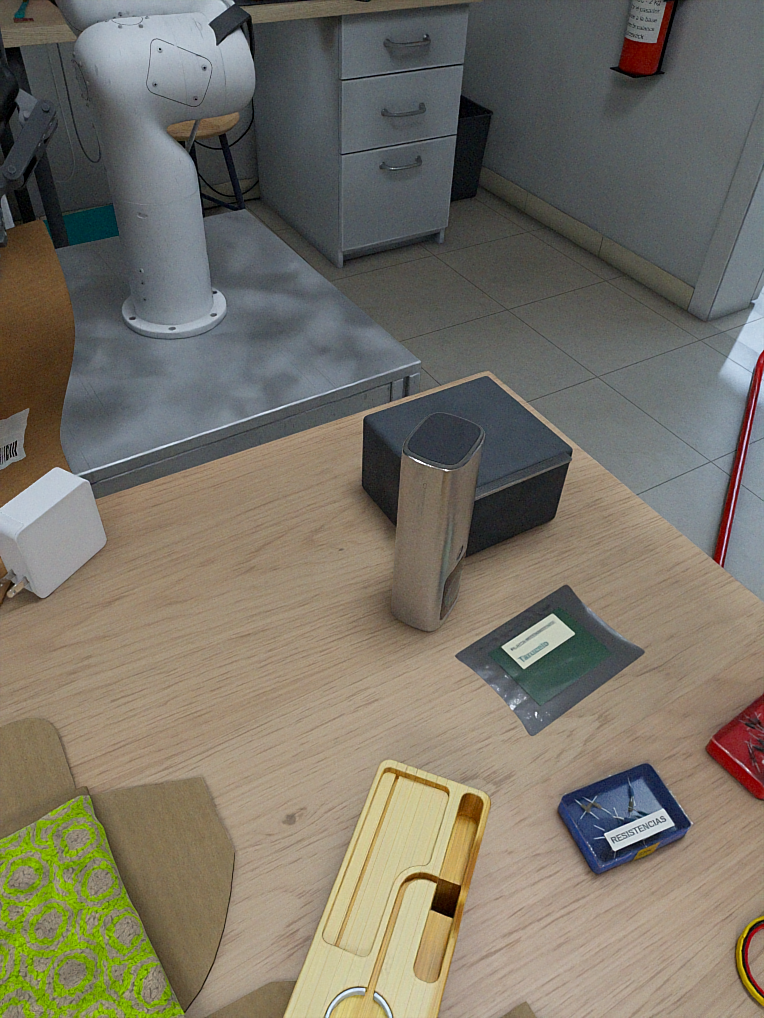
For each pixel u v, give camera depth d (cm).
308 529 60.7
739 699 50.9
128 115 75.2
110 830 43.0
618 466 183.7
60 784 44.8
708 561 59.8
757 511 174.2
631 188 241.7
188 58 75.2
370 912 35.4
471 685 51.0
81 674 50.5
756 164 203.2
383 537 60.4
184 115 79.0
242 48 77.6
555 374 210.7
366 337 93.5
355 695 50.1
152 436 78.6
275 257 107.5
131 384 84.9
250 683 50.5
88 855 40.8
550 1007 37.9
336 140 223.5
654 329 229.7
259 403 83.2
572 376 210.3
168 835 42.9
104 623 53.5
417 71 220.4
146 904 40.3
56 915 39.0
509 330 226.3
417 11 209.7
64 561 55.2
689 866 43.0
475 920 40.6
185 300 90.5
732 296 232.4
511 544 60.4
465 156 280.6
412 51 215.9
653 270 243.9
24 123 51.8
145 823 43.4
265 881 41.6
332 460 66.8
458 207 287.8
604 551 60.2
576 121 251.8
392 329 224.4
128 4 78.0
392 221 247.5
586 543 60.7
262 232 113.0
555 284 247.5
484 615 55.2
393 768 40.2
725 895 42.0
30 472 66.6
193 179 83.8
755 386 205.7
